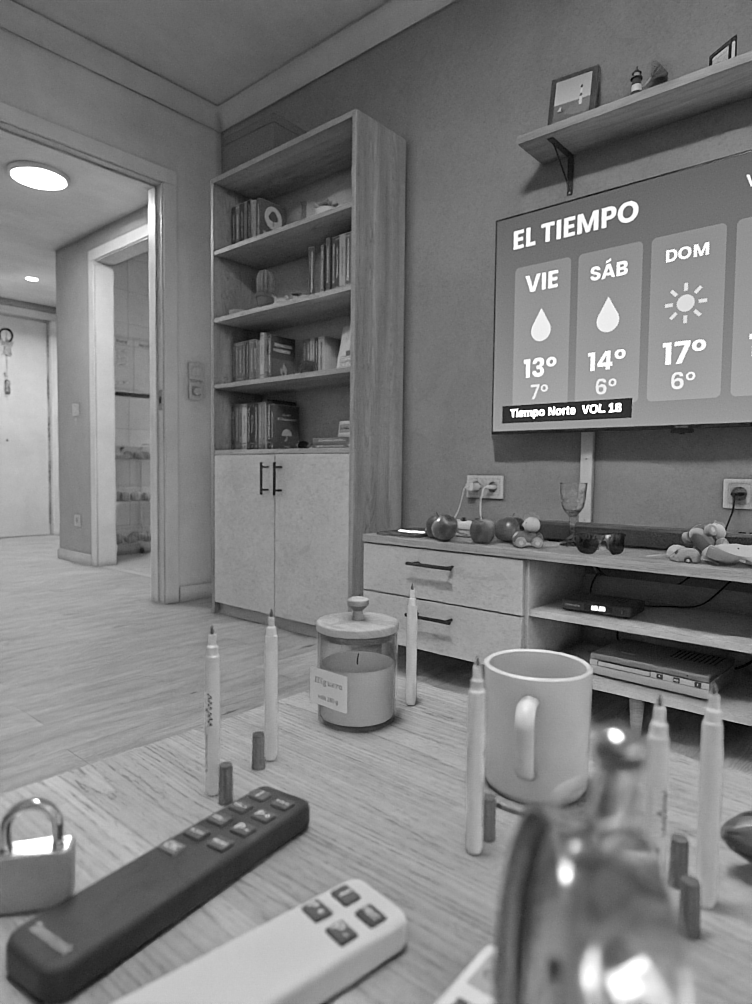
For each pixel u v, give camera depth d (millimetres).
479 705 412
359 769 536
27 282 5485
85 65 2809
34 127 2661
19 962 305
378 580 2142
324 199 2846
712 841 365
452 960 328
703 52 1857
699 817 370
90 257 4304
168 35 2726
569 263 2037
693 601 1866
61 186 3528
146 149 3045
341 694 602
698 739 1643
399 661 2289
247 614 2892
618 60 2015
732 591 1798
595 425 2000
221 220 2948
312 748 576
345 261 2512
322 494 2512
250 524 2812
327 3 2529
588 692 478
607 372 1970
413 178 2549
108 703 1848
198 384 3301
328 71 2822
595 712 1821
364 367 2421
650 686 1642
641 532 1817
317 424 2922
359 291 2383
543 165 2189
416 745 584
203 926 350
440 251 2476
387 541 2103
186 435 3272
